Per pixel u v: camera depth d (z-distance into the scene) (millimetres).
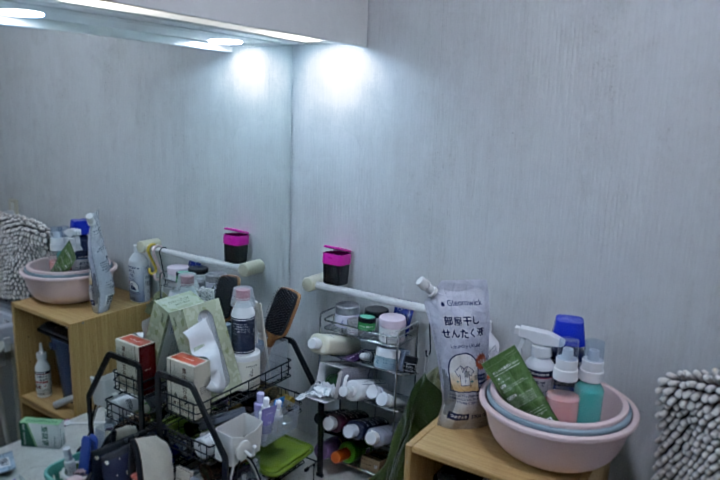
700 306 1286
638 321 1358
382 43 1599
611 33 1303
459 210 1551
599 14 1310
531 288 1480
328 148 1738
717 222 1246
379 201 1673
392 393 1642
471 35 1469
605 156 1346
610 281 1378
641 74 1283
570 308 1436
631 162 1319
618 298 1374
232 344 1573
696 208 1264
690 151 1254
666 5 1238
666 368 1339
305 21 1401
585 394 1252
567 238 1417
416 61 1555
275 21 1319
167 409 1466
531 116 1421
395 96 1601
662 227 1304
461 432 1371
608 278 1380
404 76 1579
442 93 1530
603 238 1373
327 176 1753
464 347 1346
